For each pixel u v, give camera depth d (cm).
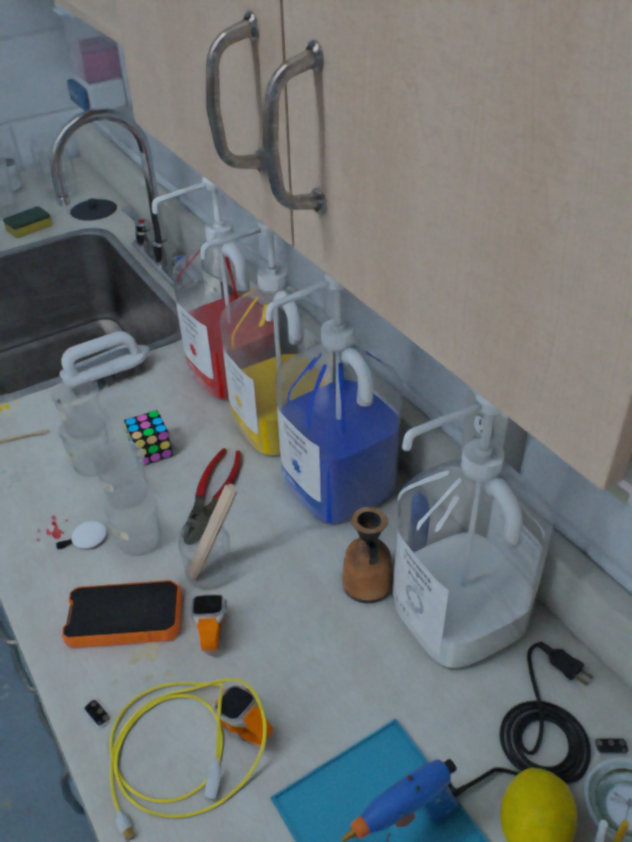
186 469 128.1
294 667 100.9
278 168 59.8
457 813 86.8
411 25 47.3
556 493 101.4
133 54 87.0
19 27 198.5
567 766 90.0
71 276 192.7
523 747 91.8
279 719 95.7
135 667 101.5
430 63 47.1
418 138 50.6
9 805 174.3
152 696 98.4
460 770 90.5
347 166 58.8
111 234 187.1
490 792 88.6
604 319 42.9
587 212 41.1
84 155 218.1
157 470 128.1
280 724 95.2
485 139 45.5
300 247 70.0
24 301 189.6
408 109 50.4
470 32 43.5
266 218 73.7
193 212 173.9
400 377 124.8
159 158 179.6
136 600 106.5
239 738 94.0
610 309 42.2
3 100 205.7
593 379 45.2
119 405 140.6
